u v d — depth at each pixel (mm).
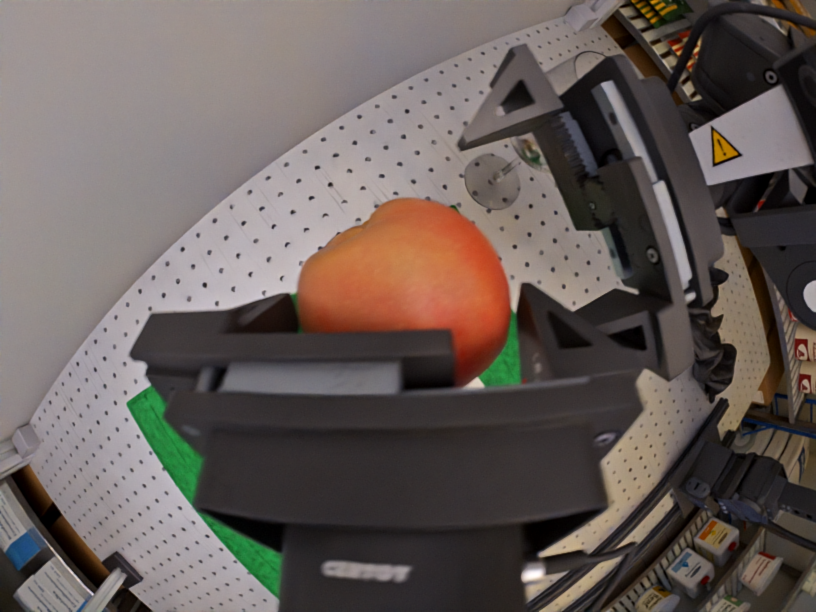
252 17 161
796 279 103
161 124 189
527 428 66
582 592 436
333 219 384
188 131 220
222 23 149
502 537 60
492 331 121
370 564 51
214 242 364
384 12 239
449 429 65
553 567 76
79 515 315
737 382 492
